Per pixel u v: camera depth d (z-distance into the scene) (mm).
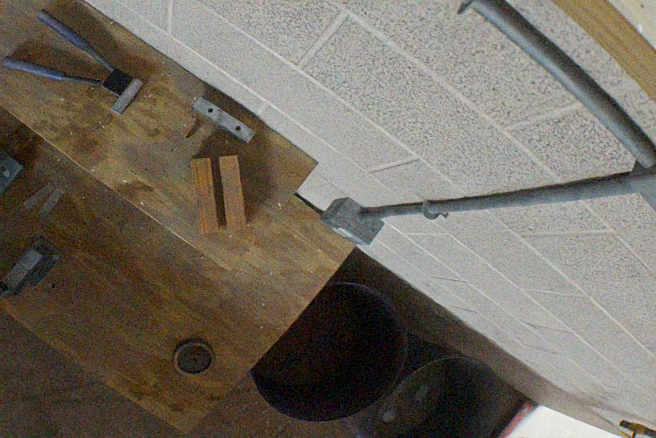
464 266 928
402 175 759
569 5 270
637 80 264
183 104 1017
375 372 1487
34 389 2028
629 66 262
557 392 1378
